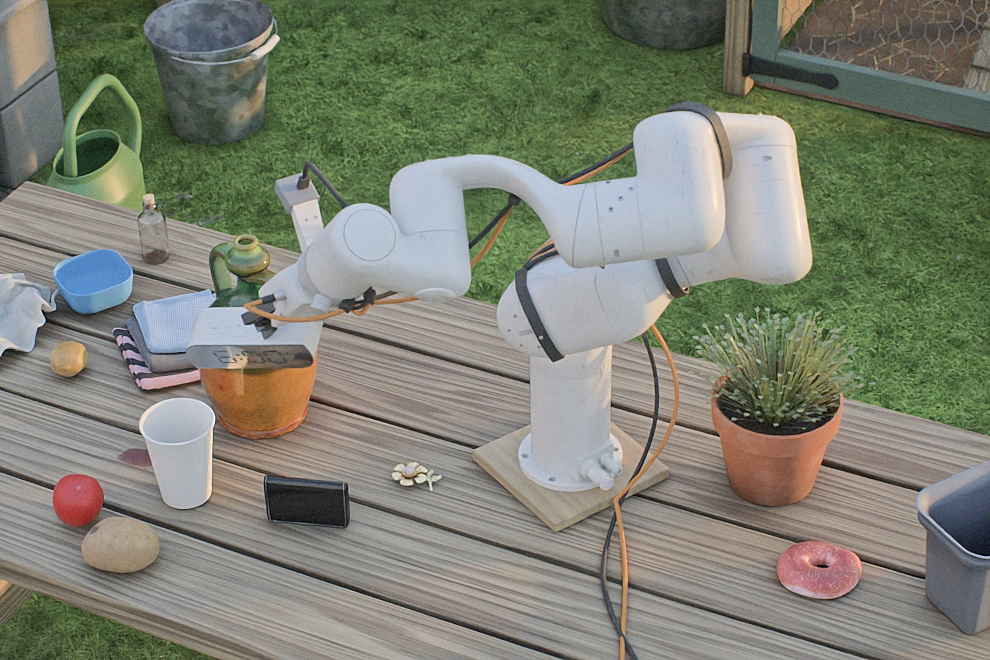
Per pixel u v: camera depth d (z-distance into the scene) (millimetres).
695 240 2155
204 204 4528
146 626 2462
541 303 2361
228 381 2627
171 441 2606
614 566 2492
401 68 4998
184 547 2533
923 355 4067
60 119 4708
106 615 2486
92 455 2677
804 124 4774
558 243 2170
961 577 2338
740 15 4761
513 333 2398
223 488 2621
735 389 2481
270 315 2238
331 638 2404
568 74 4977
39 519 2579
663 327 4158
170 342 2812
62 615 3532
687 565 2490
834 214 4472
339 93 4928
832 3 5240
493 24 5186
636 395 2753
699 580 2469
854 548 2507
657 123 2165
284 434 2704
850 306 4202
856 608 2424
